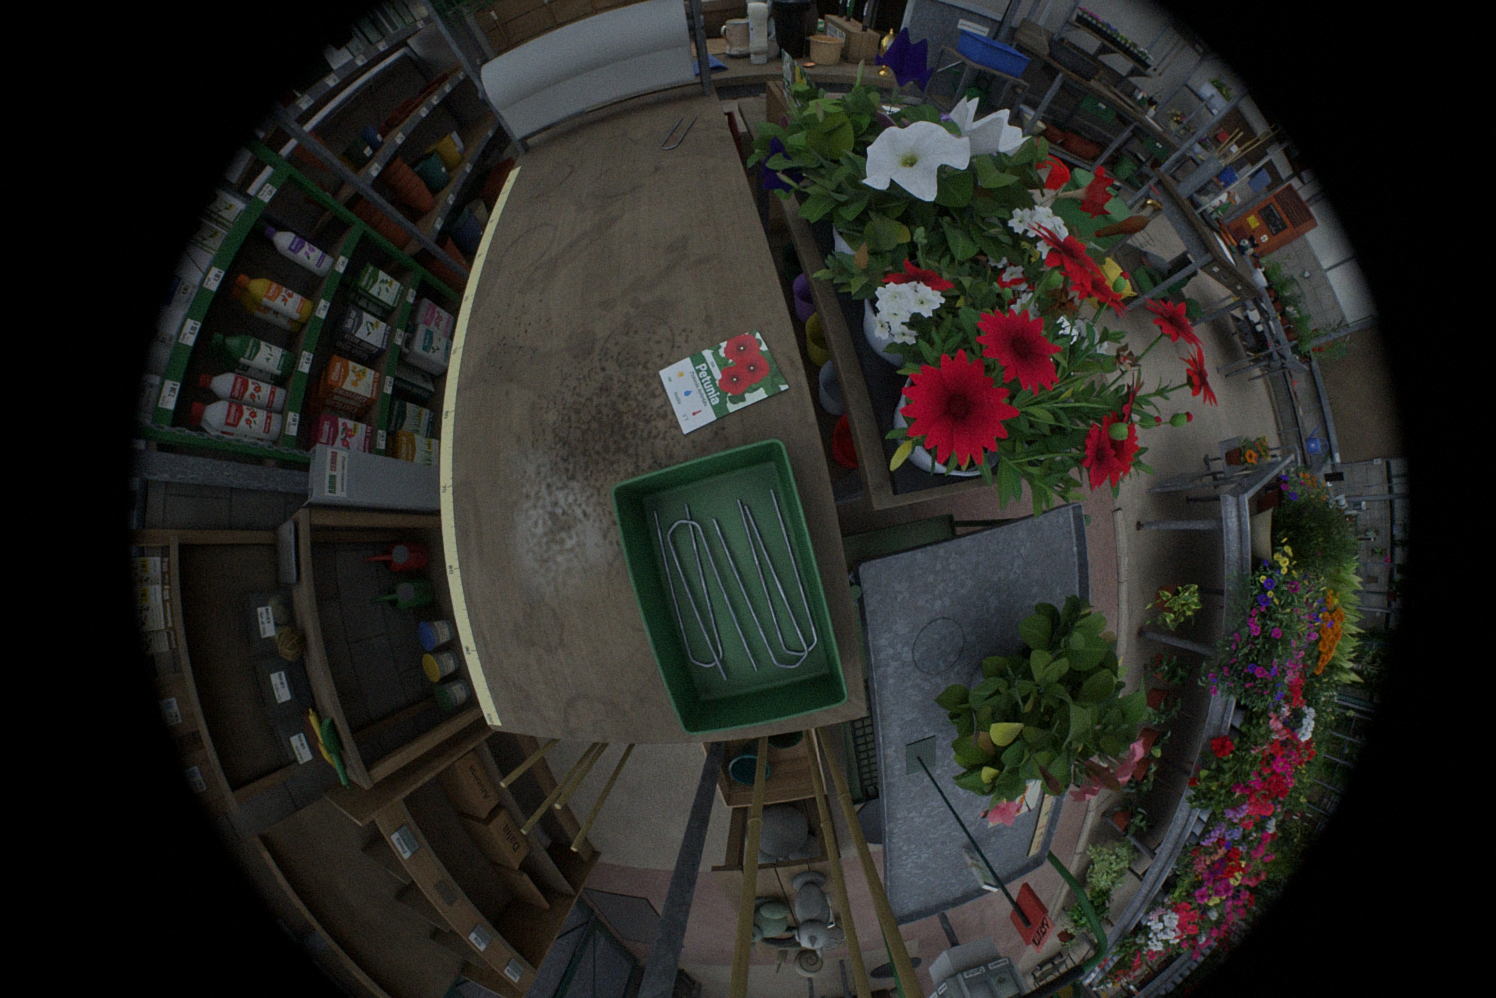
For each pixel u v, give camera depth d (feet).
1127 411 0.367
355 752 0.985
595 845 3.352
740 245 0.882
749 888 0.364
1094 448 0.414
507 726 0.795
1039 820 1.308
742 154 3.325
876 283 0.678
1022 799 1.354
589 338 0.867
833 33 0.936
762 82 1.110
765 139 0.647
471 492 0.843
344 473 1.461
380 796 1.030
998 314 0.335
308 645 0.990
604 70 0.628
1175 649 3.422
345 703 1.489
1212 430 3.697
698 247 0.884
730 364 0.847
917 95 3.926
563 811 3.239
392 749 1.849
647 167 0.924
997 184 0.437
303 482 1.140
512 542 0.832
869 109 0.460
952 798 1.379
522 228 0.915
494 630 0.816
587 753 1.168
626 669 0.810
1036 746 0.739
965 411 0.392
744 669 0.797
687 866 0.671
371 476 1.781
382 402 2.091
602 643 0.814
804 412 0.846
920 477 0.891
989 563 1.466
